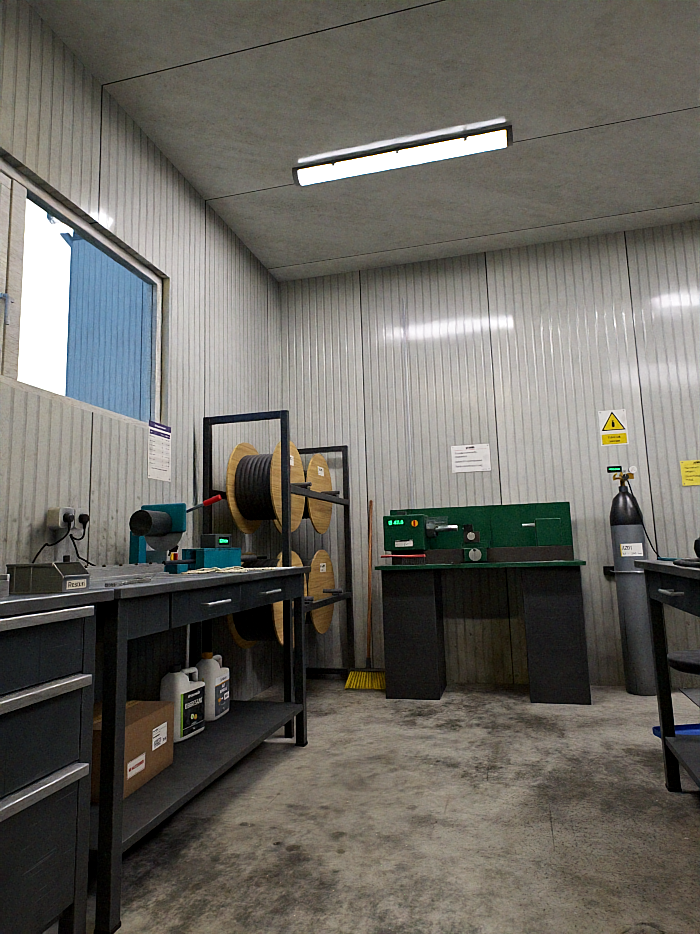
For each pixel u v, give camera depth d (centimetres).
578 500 423.2
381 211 403.5
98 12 250.1
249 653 402.7
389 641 391.4
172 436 327.7
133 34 261.0
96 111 282.8
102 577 217.6
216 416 347.7
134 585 175.9
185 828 214.4
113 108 295.9
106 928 155.5
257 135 326.2
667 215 420.8
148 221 319.1
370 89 296.2
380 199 389.6
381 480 460.2
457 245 452.6
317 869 184.0
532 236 443.1
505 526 424.4
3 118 228.1
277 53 273.2
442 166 357.9
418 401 461.2
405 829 208.0
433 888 171.9
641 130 332.7
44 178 246.8
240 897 170.6
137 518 250.7
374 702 379.2
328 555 434.3
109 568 225.3
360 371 476.1
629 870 178.2
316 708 369.4
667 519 407.6
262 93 296.6
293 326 495.8
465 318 460.7
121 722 164.9
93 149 278.7
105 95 290.4
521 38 269.5
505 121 321.8
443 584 438.5
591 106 313.0
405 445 459.2
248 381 430.6
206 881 179.5
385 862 186.8
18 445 224.2
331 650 452.4
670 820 208.8
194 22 256.1
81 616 147.6
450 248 456.8
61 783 137.9
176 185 350.2
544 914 158.4
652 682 374.7
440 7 252.7
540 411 437.7
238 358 416.7
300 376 488.3
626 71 290.6
